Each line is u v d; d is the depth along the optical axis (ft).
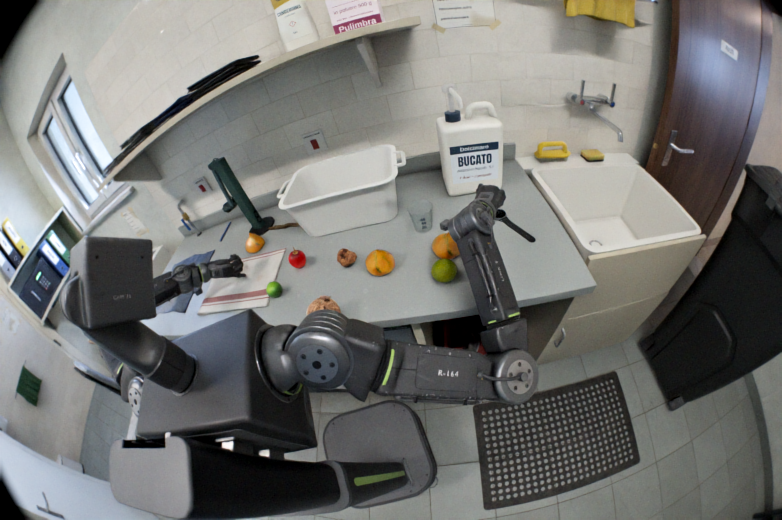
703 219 3.388
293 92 2.441
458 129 2.205
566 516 2.348
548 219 2.316
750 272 1.294
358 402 4.362
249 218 3.083
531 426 3.477
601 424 3.137
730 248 1.598
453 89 2.031
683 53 1.234
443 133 2.240
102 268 0.481
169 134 2.470
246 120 2.600
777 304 0.852
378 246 2.513
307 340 1.012
